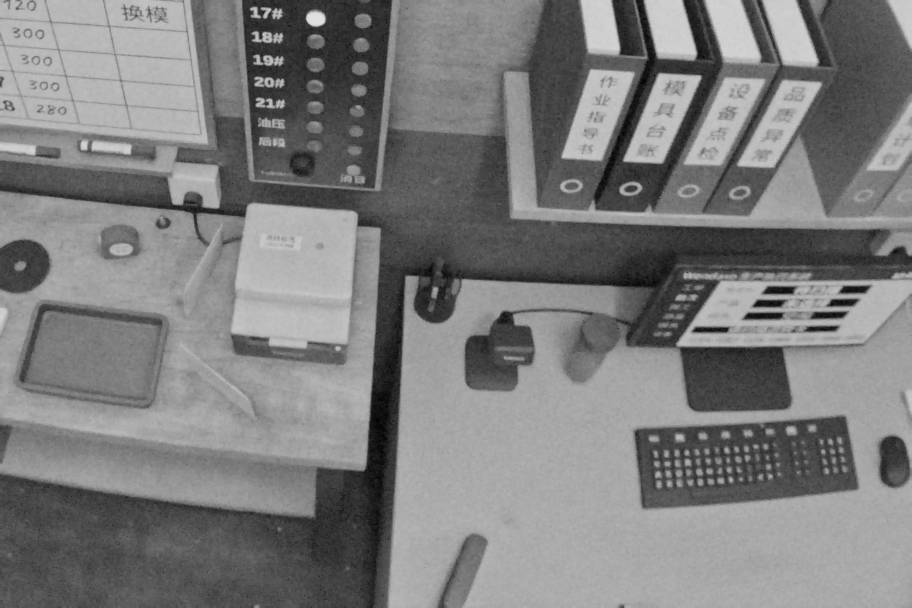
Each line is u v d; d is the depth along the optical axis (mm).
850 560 1281
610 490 1437
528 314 1704
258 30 1255
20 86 1493
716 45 981
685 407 1539
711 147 1057
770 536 1340
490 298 1733
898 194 1090
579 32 1017
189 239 1656
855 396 1513
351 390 1437
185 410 1415
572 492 1441
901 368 1542
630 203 1151
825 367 1566
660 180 1140
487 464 1490
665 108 1017
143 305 1557
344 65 1284
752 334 1485
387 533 1740
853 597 1230
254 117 1387
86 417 1404
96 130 1552
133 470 1955
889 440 1415
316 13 1213
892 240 1519
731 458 1437
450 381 1610
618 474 1458
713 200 1132
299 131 1398
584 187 1135
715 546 1341
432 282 1681
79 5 1342
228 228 1673
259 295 1443
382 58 1266
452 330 1687
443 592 1323
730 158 1069
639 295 1719
